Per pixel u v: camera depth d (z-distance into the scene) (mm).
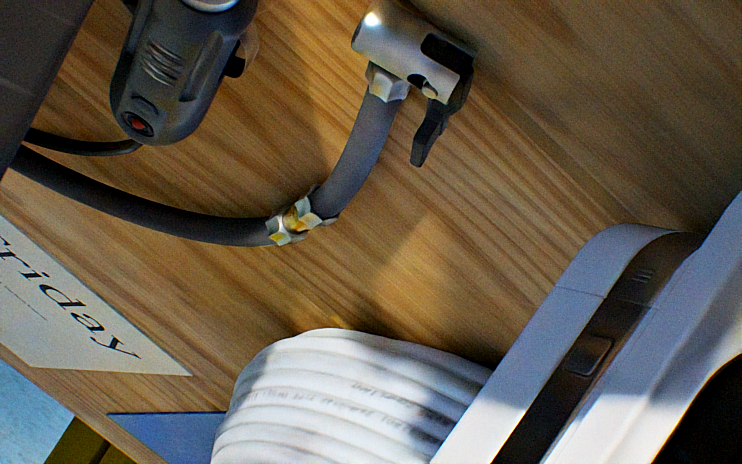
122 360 692
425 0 354
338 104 412
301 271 514
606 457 294
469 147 396
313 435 492
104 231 577
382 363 490
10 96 80
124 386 729
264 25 399
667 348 302
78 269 627
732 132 335
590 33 333
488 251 436
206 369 647
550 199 396
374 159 408
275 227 470
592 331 339
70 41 88
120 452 1436
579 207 392
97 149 501
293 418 499
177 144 484
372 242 469
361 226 464
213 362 635
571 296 350
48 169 526
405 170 423
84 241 597
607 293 345
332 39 388
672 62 326
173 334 632
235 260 535
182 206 521
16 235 628
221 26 366
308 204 447
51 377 782
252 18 372
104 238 583
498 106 374
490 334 479
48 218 597
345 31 381
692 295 307
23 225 618
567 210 396
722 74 321
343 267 494
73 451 1452
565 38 339
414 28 352
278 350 526
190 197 512
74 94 495
